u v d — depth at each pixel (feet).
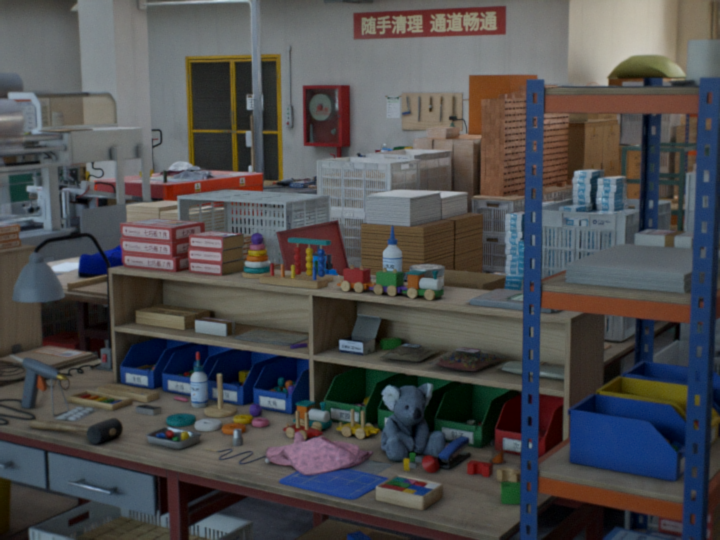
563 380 10.228
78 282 19.067
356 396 11.761
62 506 14.305
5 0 54.667
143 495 10.424
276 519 15.459
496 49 47.671
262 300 12.540
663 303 7.487
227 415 11.446
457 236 26.850
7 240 14.187
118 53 38.582
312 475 9.692
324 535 11.318
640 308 7.576
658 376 9.583
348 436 10.752
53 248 26.542
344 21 51.420
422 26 49.349
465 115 48.871
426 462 9.740
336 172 30.259
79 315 19.431
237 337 12.000
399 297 10.743
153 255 12.385
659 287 7.686
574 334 9.836
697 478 7.522
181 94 57.095
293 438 10.738
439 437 10.141
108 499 10.678
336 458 9.874
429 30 49.196
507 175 30.149
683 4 57.814
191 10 55.991
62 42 57.915
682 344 15.567
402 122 50.513
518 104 30.375
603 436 8.134
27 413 11.592
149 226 12.351
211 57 55.749
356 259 29.296
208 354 13.007
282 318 12.427
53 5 57.224
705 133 7.172
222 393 11.543
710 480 7.972
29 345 14.396
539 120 7.752
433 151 33.470
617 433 8.074
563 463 8.313
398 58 50.215
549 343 10.772
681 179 24.517
